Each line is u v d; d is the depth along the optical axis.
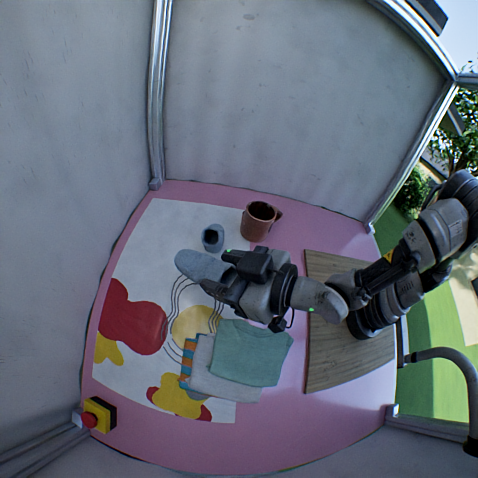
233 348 0.297
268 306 0.185
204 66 0.238
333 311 0.151
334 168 0.502
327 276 0.448
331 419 0.186
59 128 0.084
